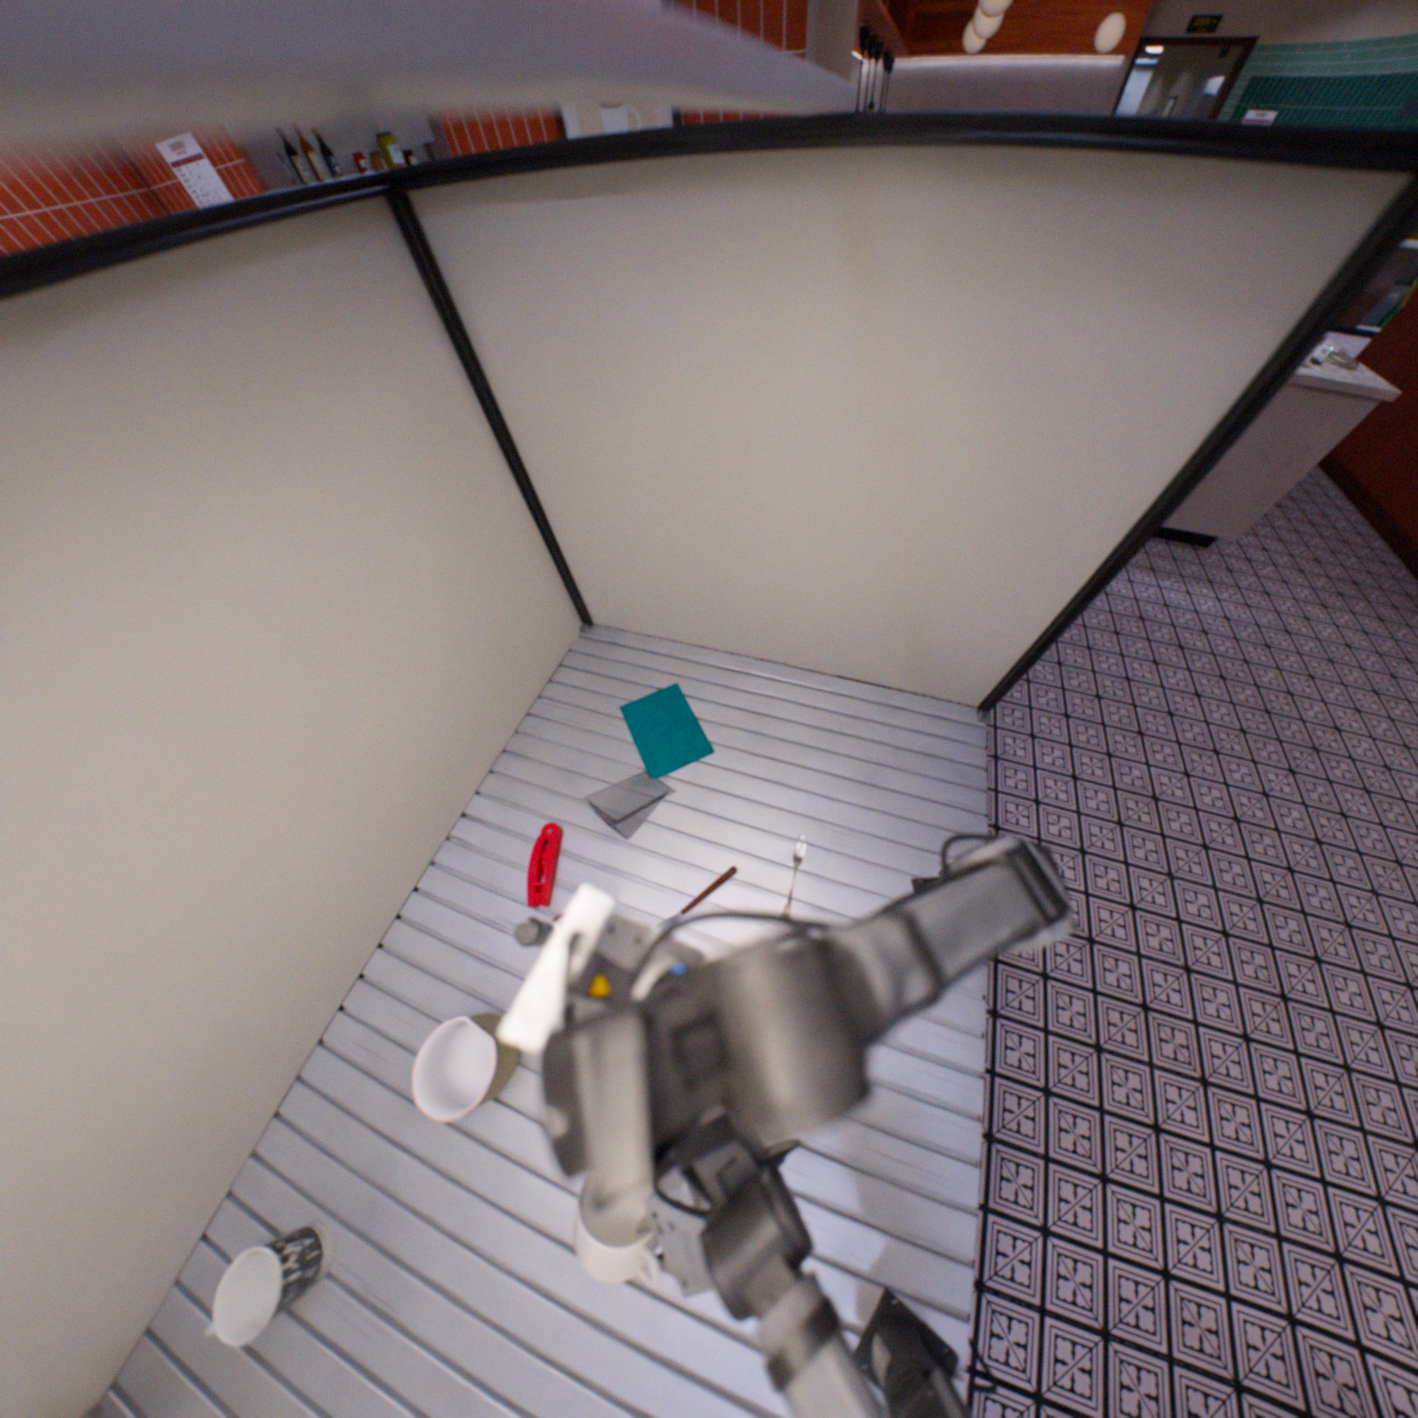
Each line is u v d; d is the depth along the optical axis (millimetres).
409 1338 447
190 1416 408
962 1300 439
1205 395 379
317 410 443
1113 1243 897
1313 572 2092
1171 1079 1055
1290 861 1326
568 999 212
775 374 498
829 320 438
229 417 376
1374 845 1324
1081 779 1547
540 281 487
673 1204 353
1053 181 306
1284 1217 879
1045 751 1619
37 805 317
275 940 532
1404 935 1169
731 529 711
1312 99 3489
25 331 256
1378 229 255
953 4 3673
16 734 299
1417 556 2044
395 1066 599
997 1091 1081
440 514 623
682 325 485
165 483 348
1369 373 1530
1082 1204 942
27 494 277
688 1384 418
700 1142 340
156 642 368
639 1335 441
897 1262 462
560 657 1014
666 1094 169
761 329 464
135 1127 415
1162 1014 1137
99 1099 383
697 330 484
